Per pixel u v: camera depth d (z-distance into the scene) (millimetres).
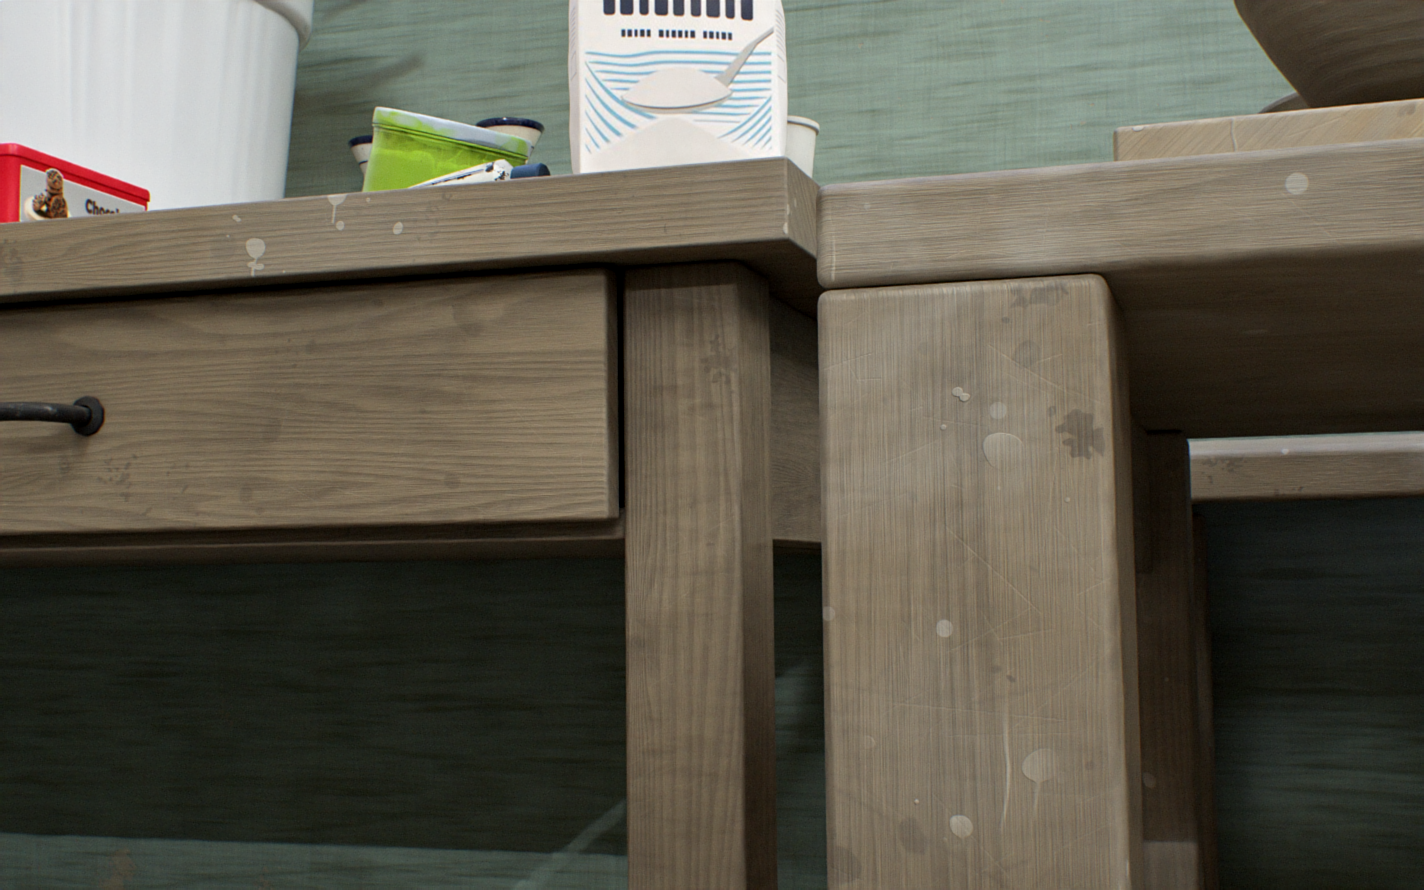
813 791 1435
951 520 467
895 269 477
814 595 1447
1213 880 1258
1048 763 455
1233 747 1342
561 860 1495
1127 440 516
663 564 839
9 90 1224
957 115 1441
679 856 826
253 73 1310
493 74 1569
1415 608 1311
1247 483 1130
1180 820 947
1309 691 1328
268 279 882
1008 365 466
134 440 913
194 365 906
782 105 885
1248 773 1337
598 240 824
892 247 477
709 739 826
